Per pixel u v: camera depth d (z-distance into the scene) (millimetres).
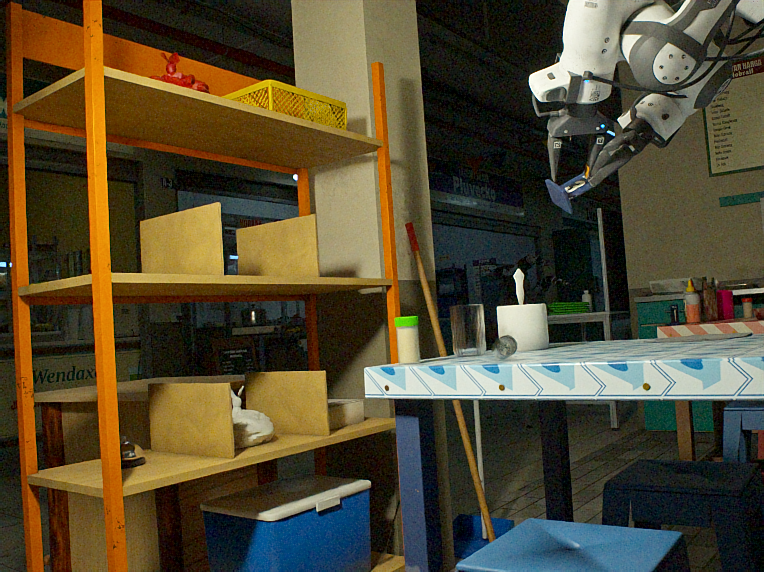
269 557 1629
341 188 2249
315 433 1788
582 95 1136
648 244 4786
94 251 1294
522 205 10515
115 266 5894
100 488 1287
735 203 4432
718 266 4517
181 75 1559
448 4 3104
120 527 1274
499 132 8393
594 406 6139
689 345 1251
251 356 5550
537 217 10906
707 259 4557
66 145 4894
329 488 1852
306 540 1704
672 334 2620
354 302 2217
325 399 1768
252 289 1779
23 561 2674
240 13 4570
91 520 2295
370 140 1971
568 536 1151
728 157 4466
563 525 1214
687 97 1263
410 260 2286
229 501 1772
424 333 2315
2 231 7138
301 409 1817
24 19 1548
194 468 1431
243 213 8873
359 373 2205
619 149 1273
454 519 2668
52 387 4801
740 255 4437
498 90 6831
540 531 1190
